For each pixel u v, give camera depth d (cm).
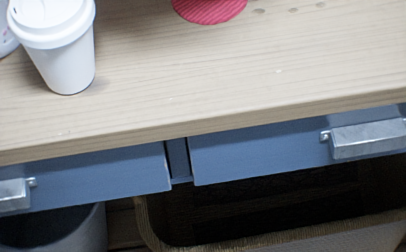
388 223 135.3
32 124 89.6
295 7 96.7
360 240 141.4
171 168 101.2
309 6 96.6
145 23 96.7
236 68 92.1
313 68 91.5
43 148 89.2
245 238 133.9
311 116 91.7
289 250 139.4
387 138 94.6
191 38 95.0
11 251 138.5
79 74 88.4
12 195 93.4
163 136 90.7
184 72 92.3
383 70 90.7
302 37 94.0
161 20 96.8
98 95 91.3
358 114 94.3
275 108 89.4
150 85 91.6
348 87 89.7
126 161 95.2
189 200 165.5
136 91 91.2
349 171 163.4
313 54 92.6
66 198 99.9
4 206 94.5
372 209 161.7
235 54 93.3
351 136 95.0
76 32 81.9
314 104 89.9
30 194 98.0
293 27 95.0
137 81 92.0
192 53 93.7
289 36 94.2
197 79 91.6
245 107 89.1
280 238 133.6
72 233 137.2
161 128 89.4
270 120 91.2
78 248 144.4
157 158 95.7
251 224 156.1
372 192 163.9
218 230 155.9
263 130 94.2
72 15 81.0
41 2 83.3
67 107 90.6
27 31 81.3
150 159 95.6
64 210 166.9
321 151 99.7
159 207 157.5
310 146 98.4
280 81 90.8
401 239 148.8
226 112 89.0
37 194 98.2
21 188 93.9
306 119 93.6
